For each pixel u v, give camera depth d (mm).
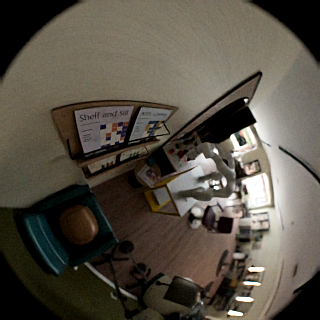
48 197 434
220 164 663
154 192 1501
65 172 397
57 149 229
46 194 378
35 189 231
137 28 53
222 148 5751
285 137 977
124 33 56
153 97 323
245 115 1180
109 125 304
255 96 777
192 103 509
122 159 732
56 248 257
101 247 550
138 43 94
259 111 1883
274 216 3119
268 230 2754
